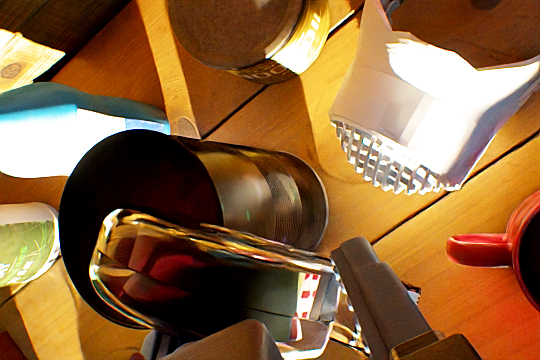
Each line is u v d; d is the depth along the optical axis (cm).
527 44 39.3
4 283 50.6
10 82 52.8
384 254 42.9
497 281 39.9
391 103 31.9
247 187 29.9
